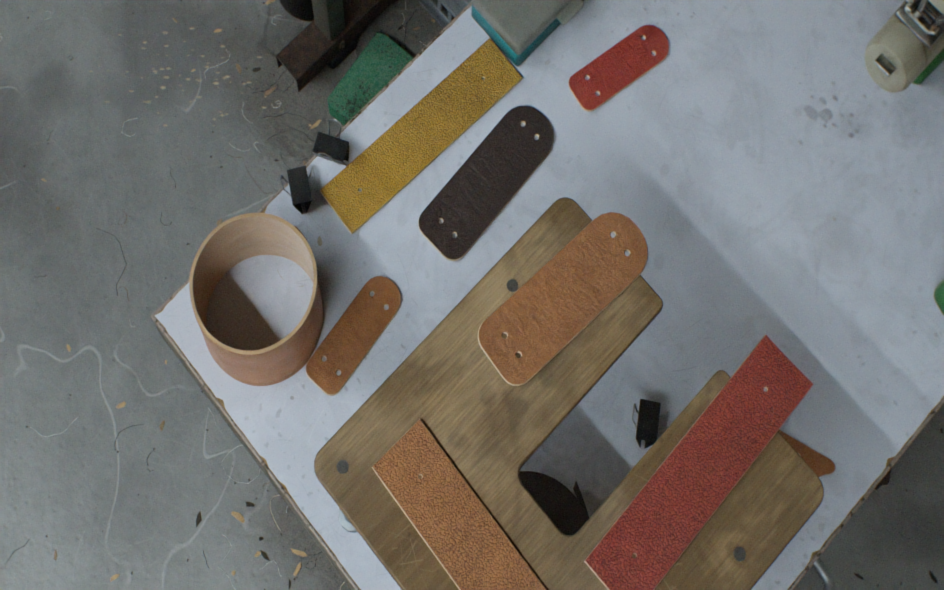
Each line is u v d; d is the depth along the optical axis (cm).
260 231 111.4
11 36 210.4
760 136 118.8
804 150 118.3
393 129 118.8
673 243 115.6
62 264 198.2
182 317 113.6
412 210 116.7
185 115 205.9
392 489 94.9
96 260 198.4
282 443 110.1
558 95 120.1
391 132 118.7
